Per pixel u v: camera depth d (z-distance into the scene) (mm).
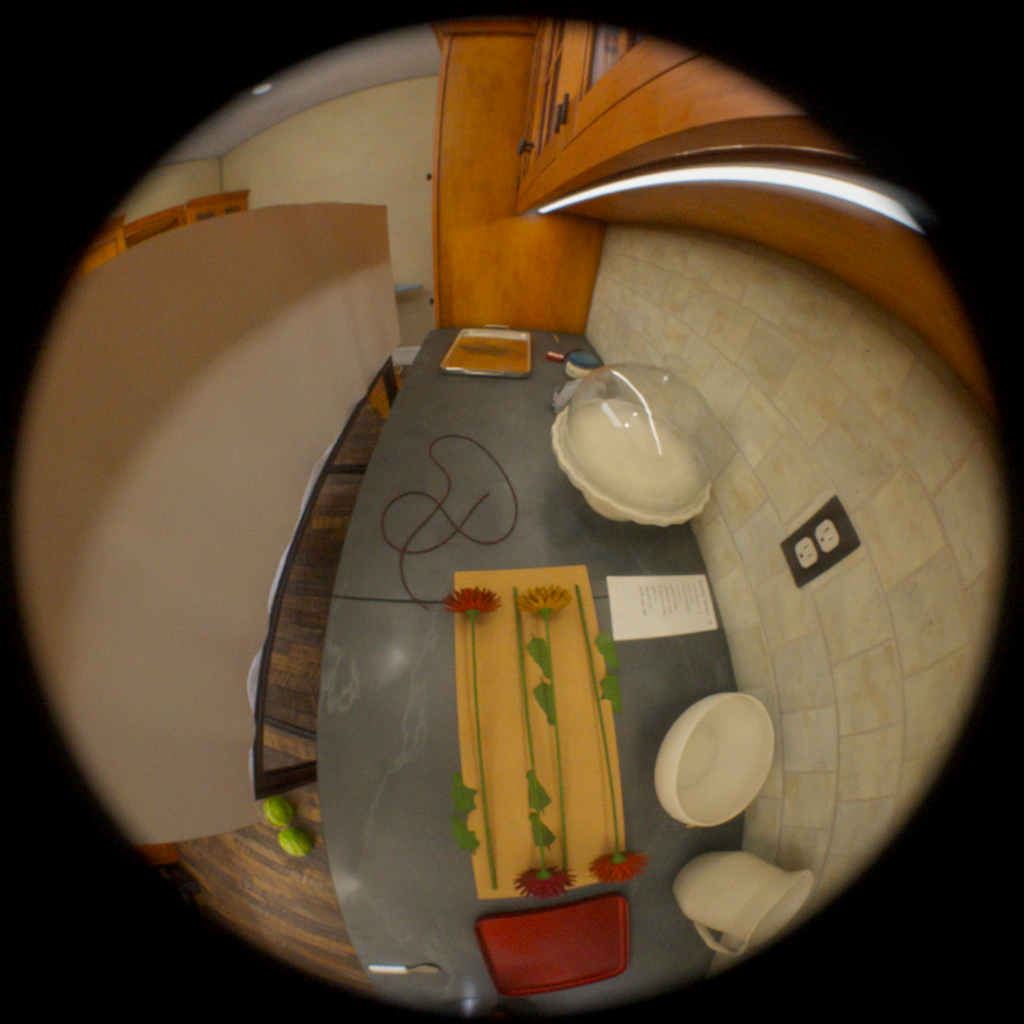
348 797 212
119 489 94
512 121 283
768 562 301
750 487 340
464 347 849
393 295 766
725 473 395
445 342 886
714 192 101
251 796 167
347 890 105
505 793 245
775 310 216
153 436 136
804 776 123
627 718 307
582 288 858
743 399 332
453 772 258
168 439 160
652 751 276
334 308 468
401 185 1101
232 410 266
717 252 273
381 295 702
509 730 296
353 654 331
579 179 141
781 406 259
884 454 111
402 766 254
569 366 755
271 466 382
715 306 335
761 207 77
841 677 140
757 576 321
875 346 85
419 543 439
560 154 145
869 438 129
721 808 169
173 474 177
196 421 201
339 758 244
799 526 247
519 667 344
